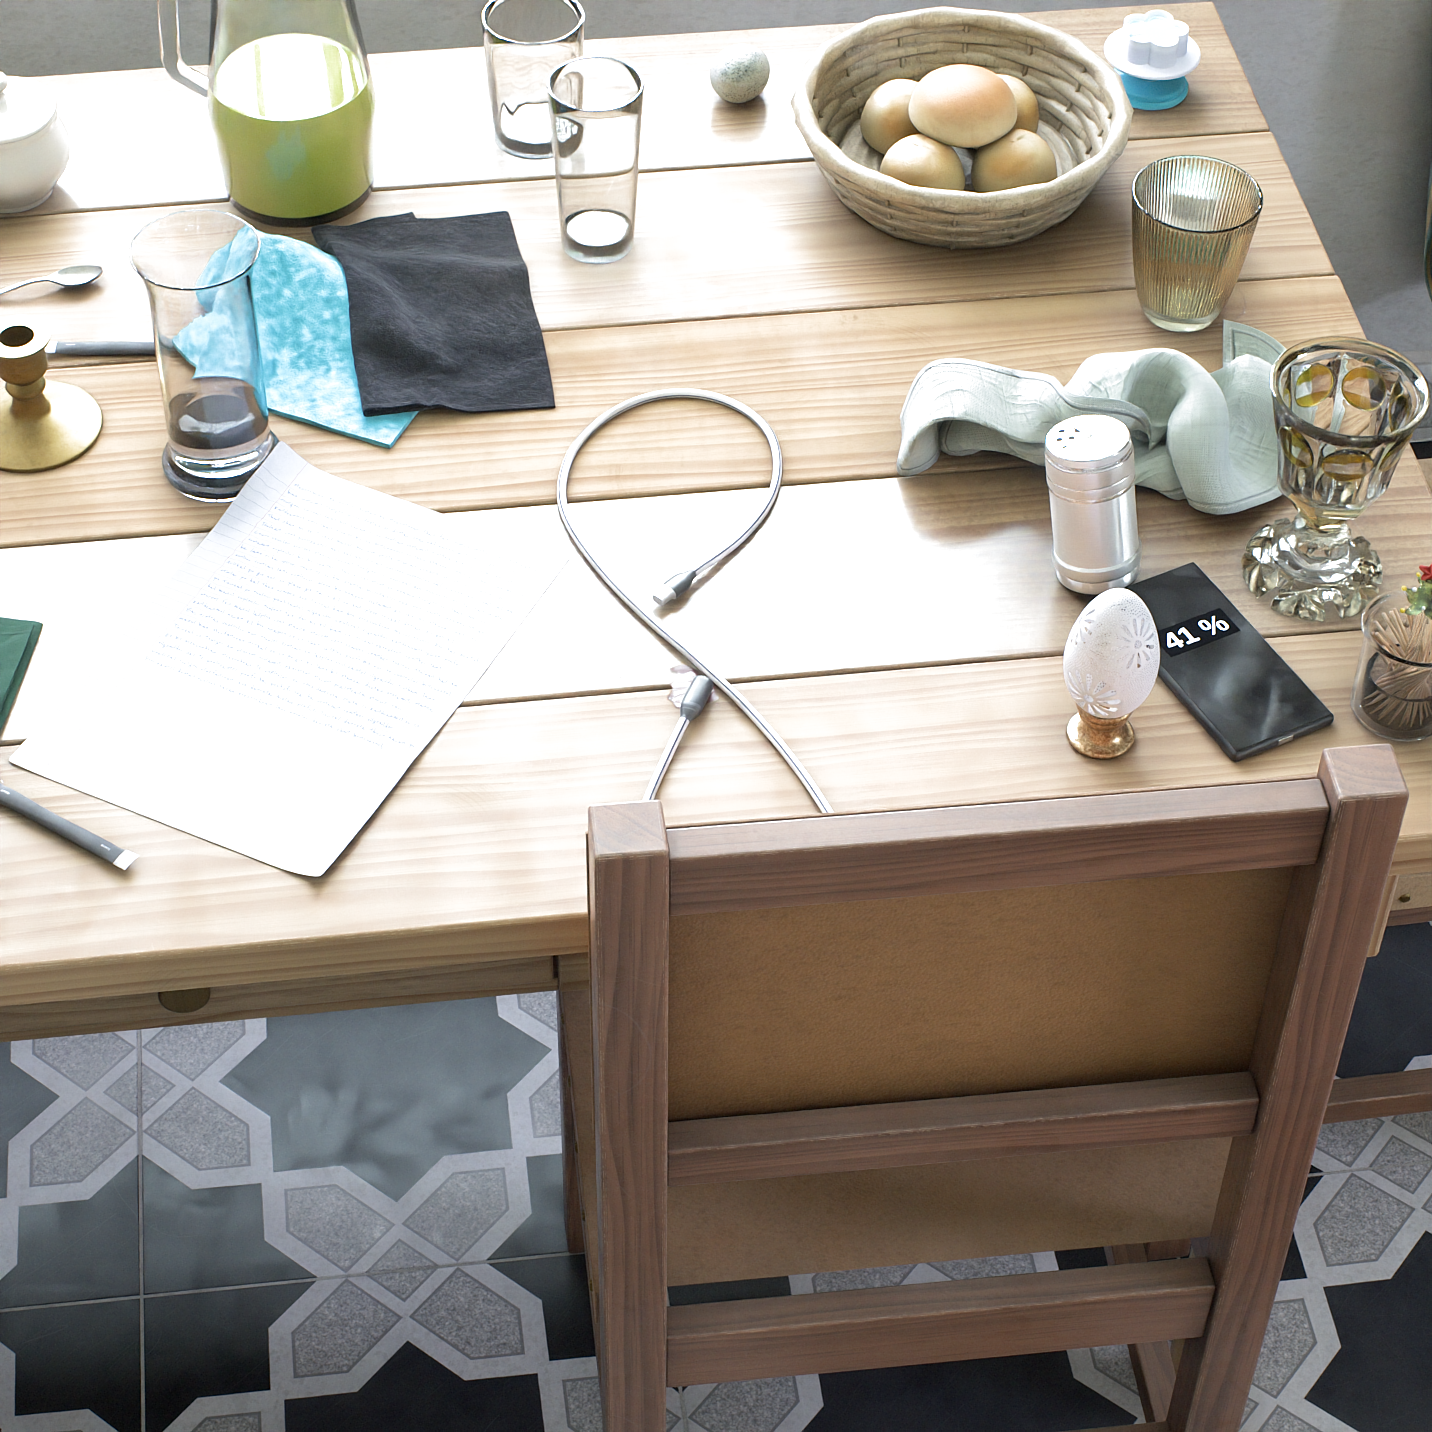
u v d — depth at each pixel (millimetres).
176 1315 2384
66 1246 2426
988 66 2208
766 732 1773
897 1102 1752
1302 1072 1728
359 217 2116
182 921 1673
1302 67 2785
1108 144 2079
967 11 2189
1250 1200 1817
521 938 1689
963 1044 1735
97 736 1768
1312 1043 1709
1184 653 1818
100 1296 2395
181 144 2171
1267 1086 1741
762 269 2082
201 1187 2468
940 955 1675
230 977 1679
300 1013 1830
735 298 2060
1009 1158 1960
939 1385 2352
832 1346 1891
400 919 1677
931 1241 1909
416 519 1901
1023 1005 1716
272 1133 2507
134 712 1782
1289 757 1773
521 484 1926
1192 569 1869
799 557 1884
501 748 1768
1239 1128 1775
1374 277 2978
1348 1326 2394
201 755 1759
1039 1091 1759
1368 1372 2365
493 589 1859
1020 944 1676
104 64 2611
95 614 1839
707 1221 1918
